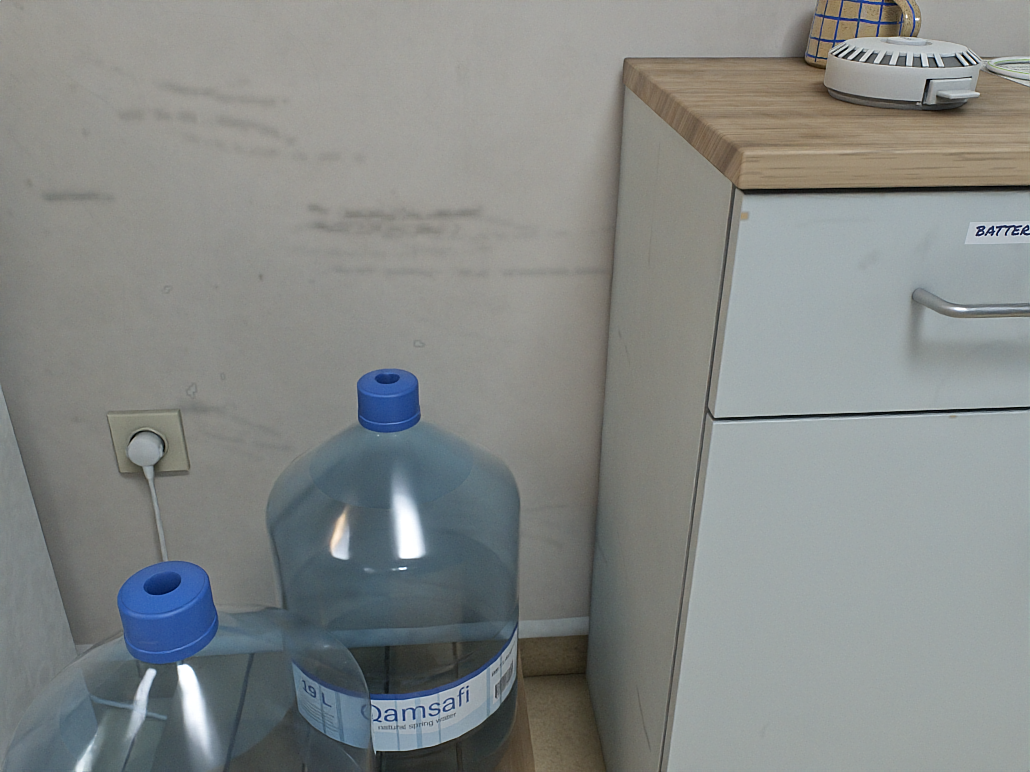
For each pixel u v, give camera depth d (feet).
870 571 2.536
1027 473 2.423
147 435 3.535
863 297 2.134
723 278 2.152
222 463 3.704
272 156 3.150
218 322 3.418
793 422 2.281
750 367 2.196
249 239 3.280
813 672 2.703
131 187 3.157
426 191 3.255
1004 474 2.418
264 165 3.162
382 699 3.035
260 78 3.028
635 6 3.027
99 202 3.172
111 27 2.917
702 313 2.297
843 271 2.098
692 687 2.688
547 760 3.953
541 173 3.262
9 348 3.393
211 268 3.318
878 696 2.777
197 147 3.114
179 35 2.945
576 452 3.831
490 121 3.160
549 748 4.009
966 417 2.321
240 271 3.333
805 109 2.318
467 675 3.104
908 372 2.242
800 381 2.227
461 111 3.136
